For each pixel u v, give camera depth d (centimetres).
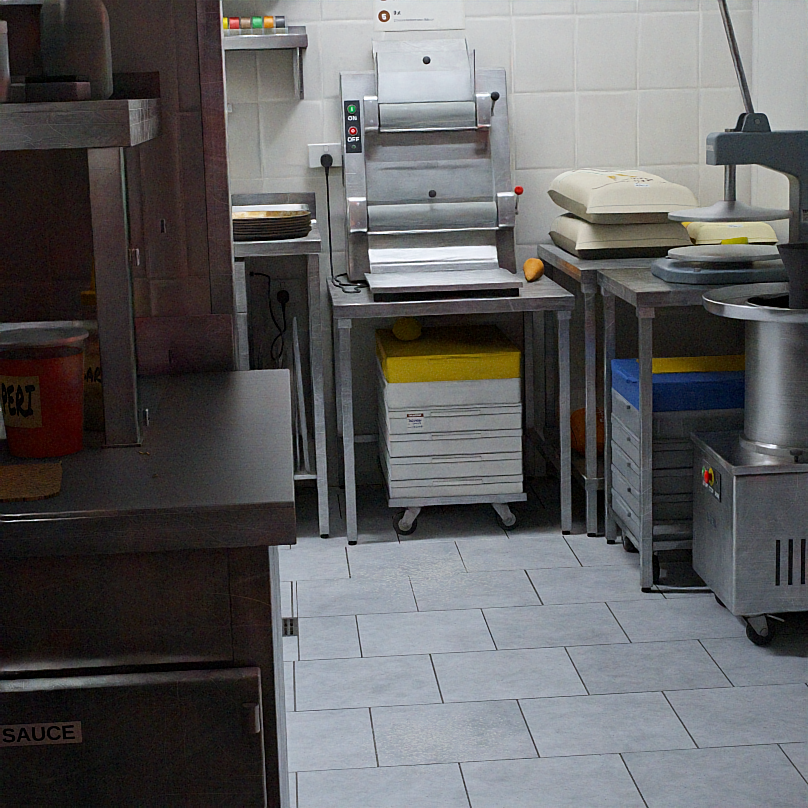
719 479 396.2
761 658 387.7
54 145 197.7
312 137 547.6
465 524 514.6
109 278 201.6
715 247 459.3
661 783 320.2
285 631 428.8
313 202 549.4
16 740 177.5
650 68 551.8
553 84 550.4
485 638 407.7
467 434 494.9
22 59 250.2
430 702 366.3
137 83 250.2
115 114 197.5
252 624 181.4
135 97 250.6
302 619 426.7
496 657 393.9
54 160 253.2
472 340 518.6
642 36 549.7
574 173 533.2
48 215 254.7
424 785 322.6
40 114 196.9
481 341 516.1
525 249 559.6
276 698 186.3
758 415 396.2
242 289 485.1
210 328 257.8
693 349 570.3
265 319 557.3
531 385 563.2
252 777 180.3
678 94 554.1
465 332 536.0
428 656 396.1
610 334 475.7
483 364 492.5
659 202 499.9
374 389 564.4
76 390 200.9
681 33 550.5
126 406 204.6
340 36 542.3
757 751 334.0
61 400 199.2
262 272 554.4
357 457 568.2
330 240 543.6
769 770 324.7
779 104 524.1
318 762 335.3
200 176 255.3
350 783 324.6
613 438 475.6
